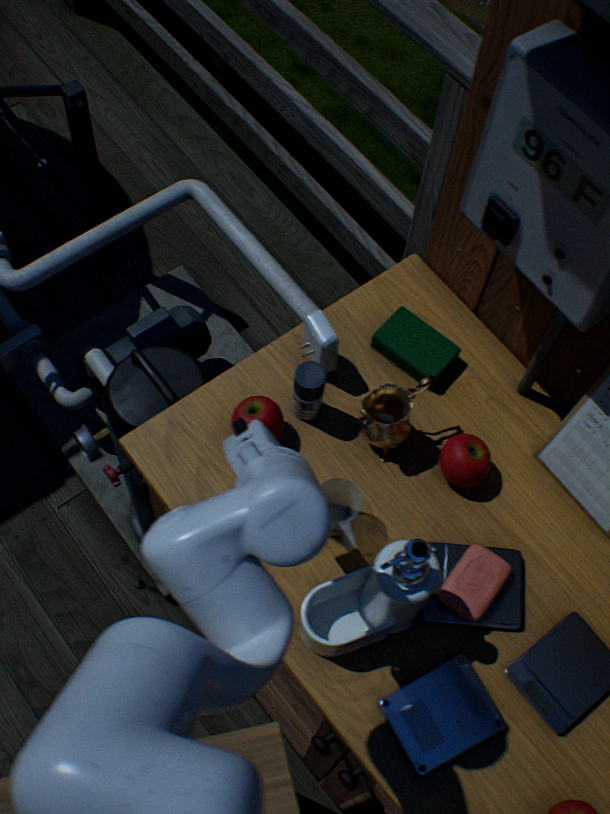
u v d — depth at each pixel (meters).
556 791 1.070
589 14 0.886
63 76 2.709
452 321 1.367
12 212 2.462
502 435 1.286
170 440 1.249
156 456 1.237
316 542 0.728
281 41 2.838
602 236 0.933
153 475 1.224
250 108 2.694
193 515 0.730
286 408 1.283
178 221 2.481
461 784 1.068
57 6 2.856
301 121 2.097
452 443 1.208
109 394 1.524
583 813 1.004
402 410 1.208
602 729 1.107
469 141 1.158
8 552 2.034
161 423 1.260
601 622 1.171
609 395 1.156
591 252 0.962
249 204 2.522
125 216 1.810
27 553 2.035
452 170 1.224
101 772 0.479
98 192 2.126
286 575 1.175
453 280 1.378
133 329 1.982
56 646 1.945
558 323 1.146
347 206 2.546
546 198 0.974
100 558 2.043
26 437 2.163
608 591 1.191
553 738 1.099
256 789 0.504
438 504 1.233
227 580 0.723
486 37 1.020
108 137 2.609
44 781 0.478
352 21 2.905
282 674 1.310
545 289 1.066
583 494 1.231
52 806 0.475
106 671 0.552
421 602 1.026
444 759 1.065
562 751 1.093
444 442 1.275
